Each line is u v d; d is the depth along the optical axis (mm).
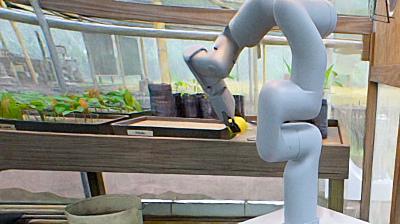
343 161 1274
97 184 1945
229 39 1086
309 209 995
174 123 1442
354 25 1902
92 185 1945
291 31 802
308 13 823
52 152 1211
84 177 2064
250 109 9560
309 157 951
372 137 2001
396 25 1278
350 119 7208
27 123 1238
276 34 10160
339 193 1319
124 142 1212
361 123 6720
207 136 1289
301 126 932
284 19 798
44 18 1811
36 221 1809
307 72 845
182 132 1281
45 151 1209
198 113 1633
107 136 1204
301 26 792
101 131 1289
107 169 1239
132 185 3285
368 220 2152
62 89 1905
